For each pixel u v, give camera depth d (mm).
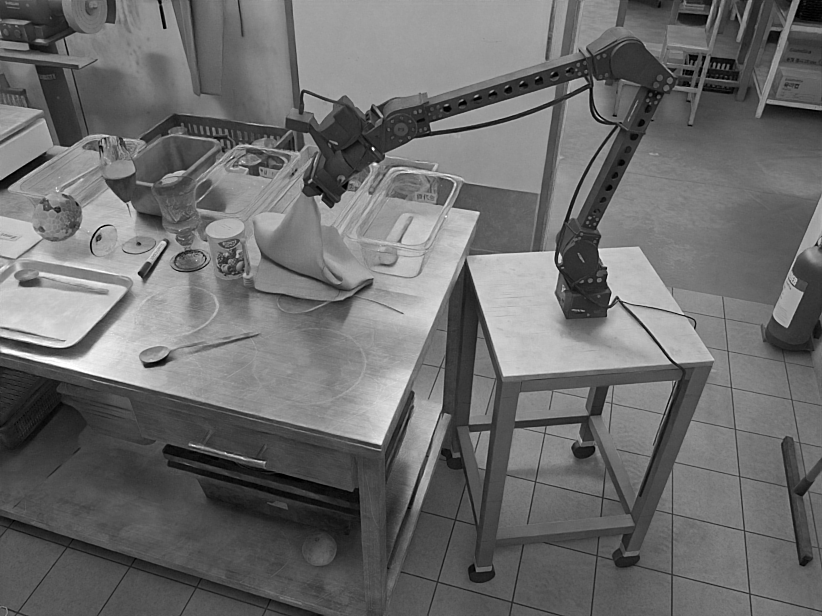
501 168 2703
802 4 3849
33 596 1767
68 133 2878
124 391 1204
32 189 1711
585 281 1421
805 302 2375
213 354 1247
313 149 2810
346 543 1681
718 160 3784
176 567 1643
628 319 1470
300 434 1132
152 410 1268
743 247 3103
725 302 2783
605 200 1350
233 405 1150
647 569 1854
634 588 1811
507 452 1477
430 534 1932
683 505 2017
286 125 1211
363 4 2468
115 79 3018
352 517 1584
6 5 2529
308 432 1125
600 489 2059
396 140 1193
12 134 1746
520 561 1870
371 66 2602
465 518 1974
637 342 1412
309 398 1165
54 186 1724
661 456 1554
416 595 1789
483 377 2427
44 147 1836
